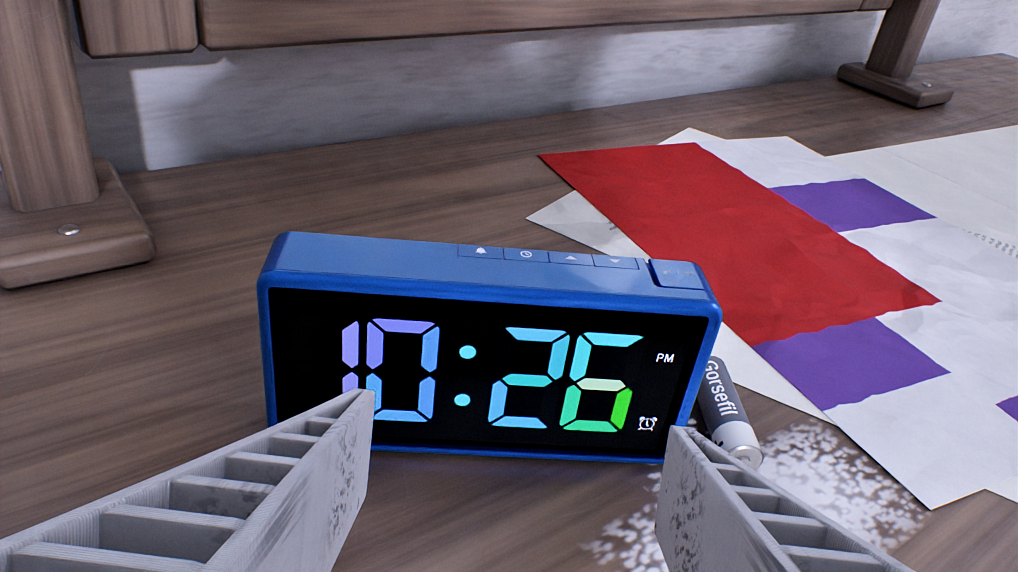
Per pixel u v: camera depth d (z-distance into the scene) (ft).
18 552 0.210
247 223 1.175
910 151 1.829
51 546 0.214
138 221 1.043
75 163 1.034
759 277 1.203
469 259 0.726
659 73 2.019
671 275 0.745
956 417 0.958
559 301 0.695
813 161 1.682
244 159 1.367
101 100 1.259
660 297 0.708
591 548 0.728
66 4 1.160
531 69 1.759
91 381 0.841
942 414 0.960
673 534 0.403
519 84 1.761
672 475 0.420
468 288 0.687
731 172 1.567
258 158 1.377
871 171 1.680
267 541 0.250
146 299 0.980
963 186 1.669
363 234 1.187
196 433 0.794
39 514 0.687
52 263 0.962
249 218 1.188
